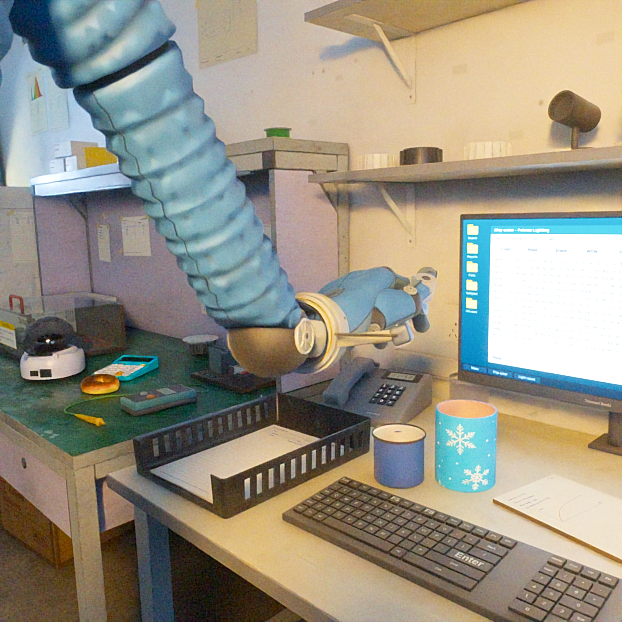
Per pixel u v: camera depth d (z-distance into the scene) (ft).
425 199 4.576
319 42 5.146
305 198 4.733
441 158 3.925
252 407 4.019
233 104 6.081
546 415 4.098
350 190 5.105
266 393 4.781
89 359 6.104
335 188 4.955
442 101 4.366
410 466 3.125
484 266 3.700
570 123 3.332
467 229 3.752
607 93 3.568
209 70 6.294
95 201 8.178
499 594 2.193
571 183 3.784
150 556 3.457
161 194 1.485
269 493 3.051
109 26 1.225
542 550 2.423
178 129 1.409
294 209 4.664
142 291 7.552
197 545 2.785
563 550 2.547
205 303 1.742
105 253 8.142
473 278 3.765
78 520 3.672
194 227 1.546
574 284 3.319
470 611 2.174
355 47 4.874
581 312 3.311
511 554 2.413
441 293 4.580
